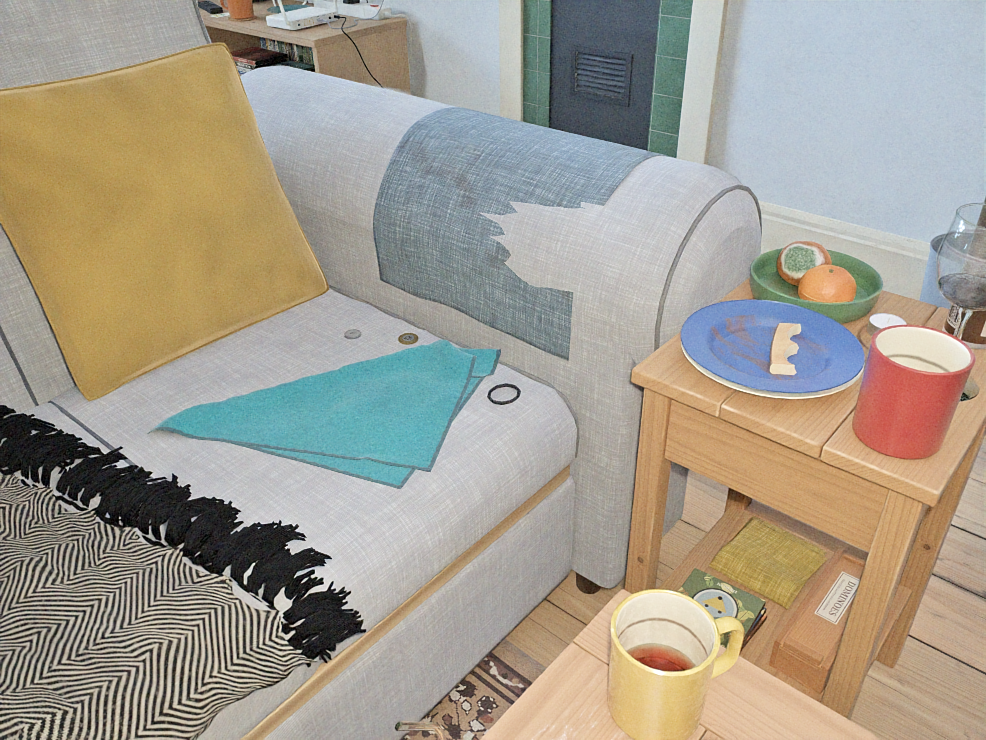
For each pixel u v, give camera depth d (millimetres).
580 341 1035
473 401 1037
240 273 1145
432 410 1014
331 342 1163
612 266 964
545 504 1107
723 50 2122
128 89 1071
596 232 979
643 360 902
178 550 809
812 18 1950
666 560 1400
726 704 701
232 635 731
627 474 1106
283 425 1002
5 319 1083
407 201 1149
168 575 788
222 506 823
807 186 2131
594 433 1090
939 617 1290
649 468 950
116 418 1028
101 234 1027
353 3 2758
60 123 1012
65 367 1139
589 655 745
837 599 1064
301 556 772
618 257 959
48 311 1031
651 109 2314
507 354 1135
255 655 735
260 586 765
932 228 1977
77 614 752
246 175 1152
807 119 2058
